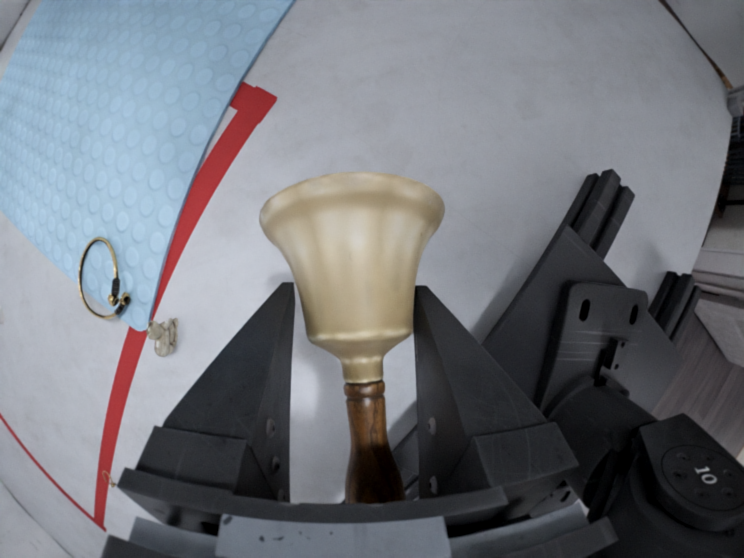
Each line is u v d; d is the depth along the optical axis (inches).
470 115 7.20
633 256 7.68
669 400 40.71
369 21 6.82
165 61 6.68
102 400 8.30
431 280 7.74
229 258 7.65
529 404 2.91
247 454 2.23
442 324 4.14
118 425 8.42
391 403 8.18
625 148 7.24
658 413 41.00
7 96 6.31
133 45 6.52
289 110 7.17
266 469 2.71
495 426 2.67
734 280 23.95
